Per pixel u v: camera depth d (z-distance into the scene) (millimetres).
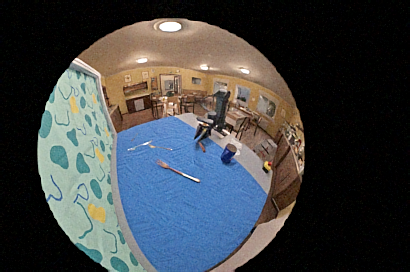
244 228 146
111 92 2804
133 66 2138
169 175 413
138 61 1705
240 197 275
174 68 3308
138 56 1278
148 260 98
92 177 224
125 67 1931
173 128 759
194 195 329
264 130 2555
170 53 1400
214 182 364
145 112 3738
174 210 286
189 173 415
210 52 942
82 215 76
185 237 194
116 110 2020
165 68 3147
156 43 686
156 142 614
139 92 3643
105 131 535
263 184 274
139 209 285
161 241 182
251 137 1999
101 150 394
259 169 362
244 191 291
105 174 351
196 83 4524
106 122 594
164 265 81
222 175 386
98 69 913
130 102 3441
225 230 180
